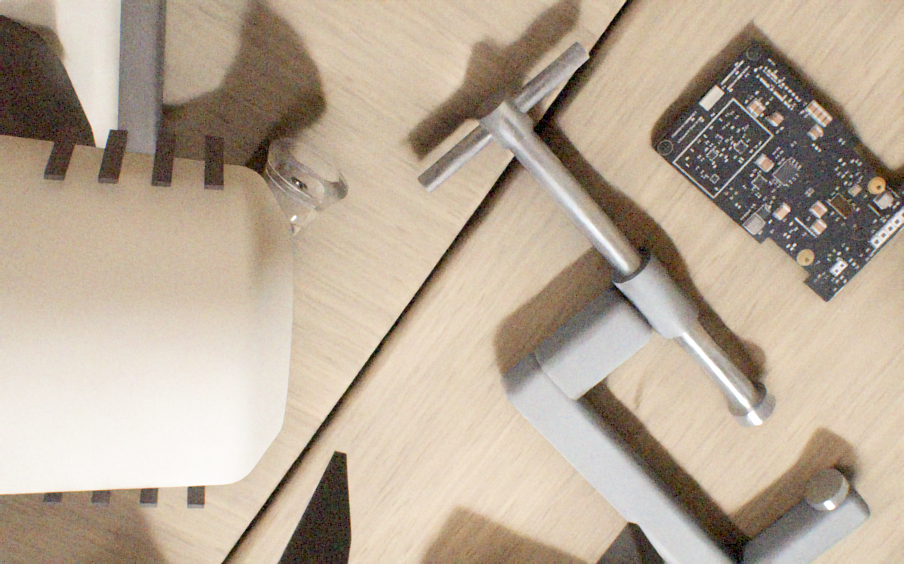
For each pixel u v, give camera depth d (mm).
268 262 209
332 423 456
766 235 444
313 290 433
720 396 473
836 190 441
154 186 210
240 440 211
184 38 394
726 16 416
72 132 221
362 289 435
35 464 206
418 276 436
